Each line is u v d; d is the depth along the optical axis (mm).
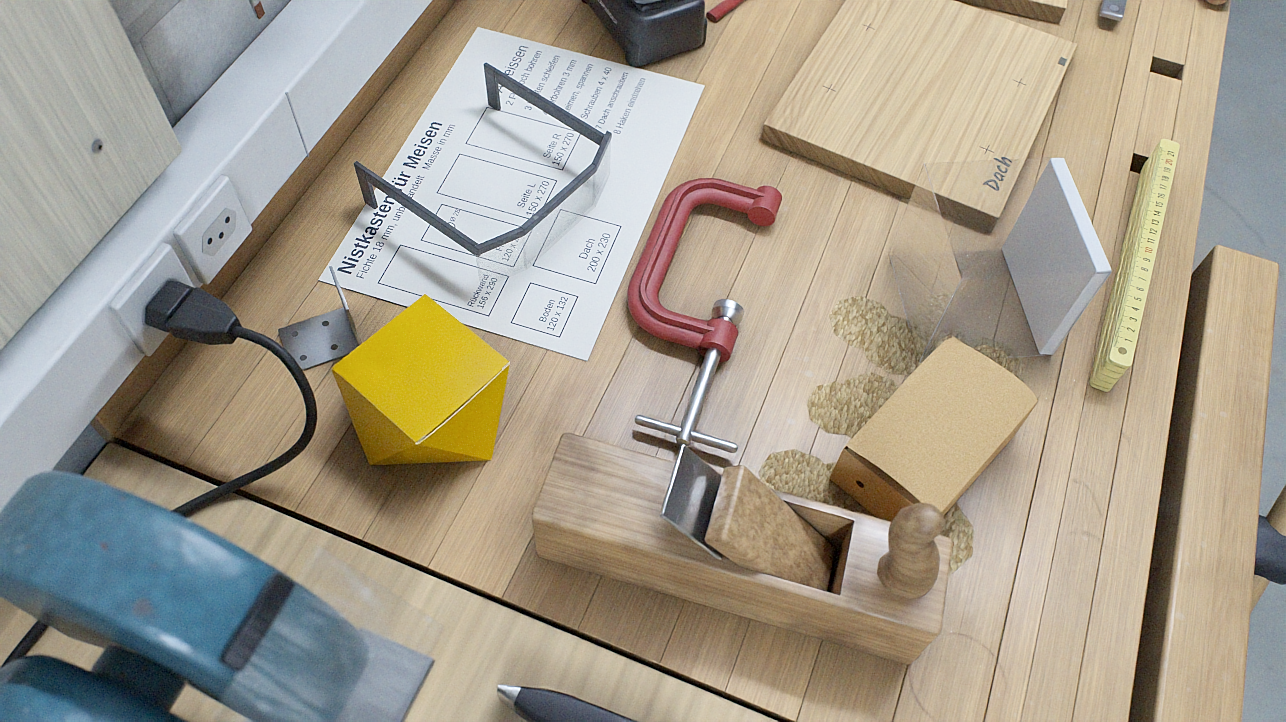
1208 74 901
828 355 726
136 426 674
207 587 406
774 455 681
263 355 708
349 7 717
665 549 577
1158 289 770
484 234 771
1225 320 757
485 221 778
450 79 858
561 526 583
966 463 627
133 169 584
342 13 713
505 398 697
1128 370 729
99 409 604
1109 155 843
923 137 821
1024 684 606
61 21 502
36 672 419
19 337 561
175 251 619
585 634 614
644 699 593
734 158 825
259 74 678
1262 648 1532
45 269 548
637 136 832
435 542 639
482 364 642
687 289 752
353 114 817
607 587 628
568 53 881
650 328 715
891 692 601
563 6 916
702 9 856
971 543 653
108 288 581
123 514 410
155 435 672
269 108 662
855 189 812
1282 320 1862
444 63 870
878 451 627
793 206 800
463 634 609
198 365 701
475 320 729
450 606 618
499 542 641
